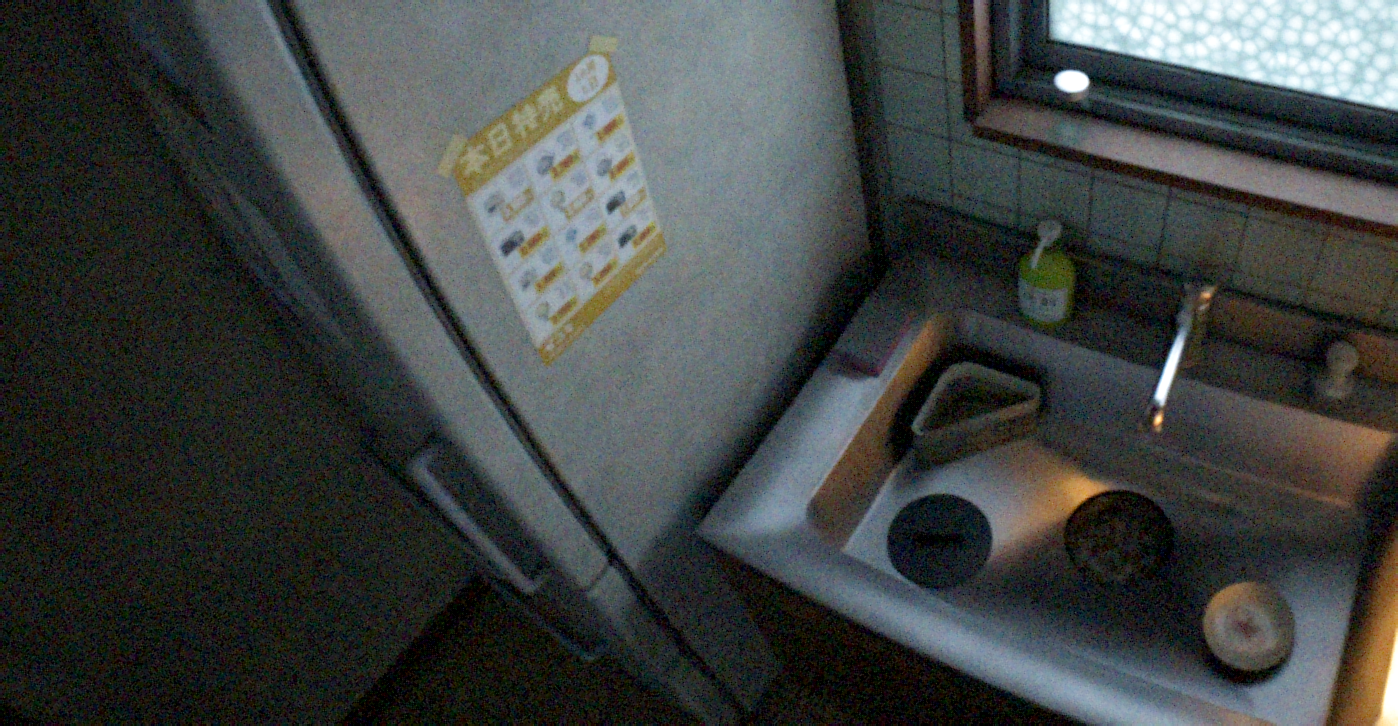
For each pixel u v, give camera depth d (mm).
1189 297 881
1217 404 995
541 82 684
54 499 782
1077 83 989
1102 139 1017
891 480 1116
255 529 1062
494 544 732
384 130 558
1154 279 1053
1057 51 1101
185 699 926
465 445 658
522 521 730
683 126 856
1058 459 1108
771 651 1285
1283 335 981
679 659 1029
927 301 1180
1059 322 1101
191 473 968
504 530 850
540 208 703
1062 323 1104
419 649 1363
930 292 1194
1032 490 1072
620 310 815
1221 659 801
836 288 1221
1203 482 1033
